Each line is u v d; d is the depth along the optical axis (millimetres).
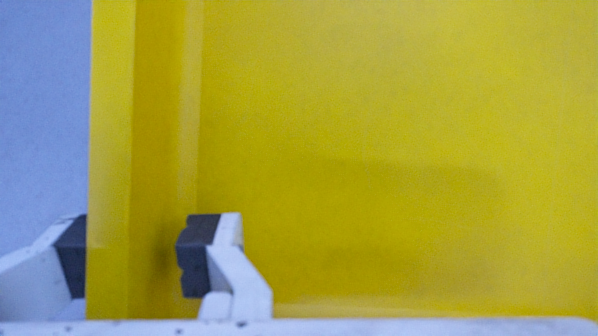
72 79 169
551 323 65
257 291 80
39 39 171
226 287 86
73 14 171
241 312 75
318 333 62
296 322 65
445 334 62
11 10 173
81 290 102
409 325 64
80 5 171
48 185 168
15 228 168
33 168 169
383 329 63
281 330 63
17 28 172
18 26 172
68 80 169
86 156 167
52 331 62
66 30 171
